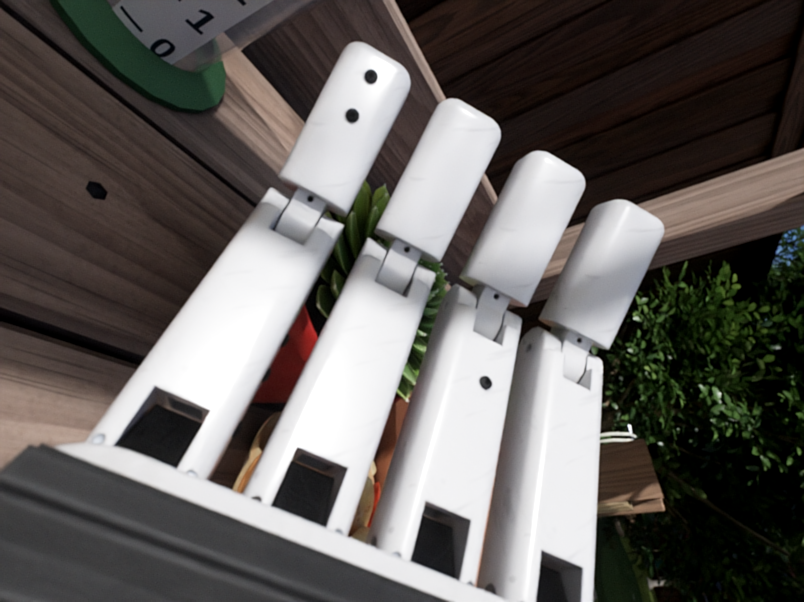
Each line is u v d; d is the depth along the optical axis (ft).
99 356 0.482
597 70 4.599
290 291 0.227
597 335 0.284
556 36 4.219
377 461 0.870
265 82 0.944
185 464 0.175
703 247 1.637
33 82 0.501
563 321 0.283
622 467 2.605
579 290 0.284
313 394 0.207
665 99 4.946
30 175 0.470
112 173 0.557
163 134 0.673
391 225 0.261
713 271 8.229
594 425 0.262
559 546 0.219
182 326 0.199
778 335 6.166
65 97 0.531
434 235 0.264
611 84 4.691
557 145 5.436
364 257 0.258
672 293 6.362
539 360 0.277
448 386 0.236
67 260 0.479
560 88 4.757
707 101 4.931
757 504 6.992
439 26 4.080
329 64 1.008
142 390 0.181
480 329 0.275
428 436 0.220
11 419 0.396
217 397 0.191
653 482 2.501
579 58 4.422
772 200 1.466
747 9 4.131
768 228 1.556
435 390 0.236
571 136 5.327
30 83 0.498
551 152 5.504
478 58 4.426
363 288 0.244
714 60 4.516
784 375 6.012
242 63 0.887
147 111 0.643
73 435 0.436
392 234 0.262
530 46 4.290
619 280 0.285
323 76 1.032
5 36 0.488
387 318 0.241
